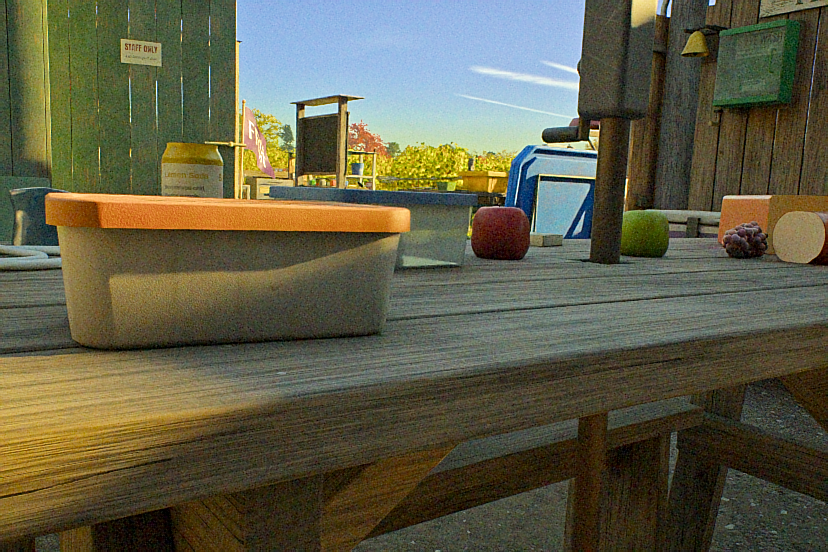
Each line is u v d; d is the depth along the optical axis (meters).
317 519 0.317
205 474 0.261
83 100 3.856
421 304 0.512
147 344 0.340
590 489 0.960
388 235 0.383
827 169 3.373
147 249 0.330
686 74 4.425
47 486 0.231
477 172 6.480
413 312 0.476
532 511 1.928
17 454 0.225
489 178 6.440
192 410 0.256
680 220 3.466
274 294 0.361
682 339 0.425
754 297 0.629
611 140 0.906
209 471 0.262
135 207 0.320
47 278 0.569
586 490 0.961
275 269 0.358
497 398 0.341
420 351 0.360
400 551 1.685
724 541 1.813
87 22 3.817
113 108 3.906
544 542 1.759
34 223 0.781
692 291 0.653
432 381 0.317
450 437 0.327
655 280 0.733
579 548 0.973
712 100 3.819
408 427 0.312
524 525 1.844
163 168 0.808
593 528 0.967
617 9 0.873
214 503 0.323
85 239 0.320
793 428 2.762
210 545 0.329
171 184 0.800
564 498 2.020
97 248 0.321
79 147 3.877
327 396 0.287
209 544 0.330
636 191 4.604
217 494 0.265
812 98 3.417
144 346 0.341
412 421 0.313
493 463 1.104
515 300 0.551
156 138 3.994
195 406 0.258
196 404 0.260
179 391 0.274
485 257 0.906
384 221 0.374
